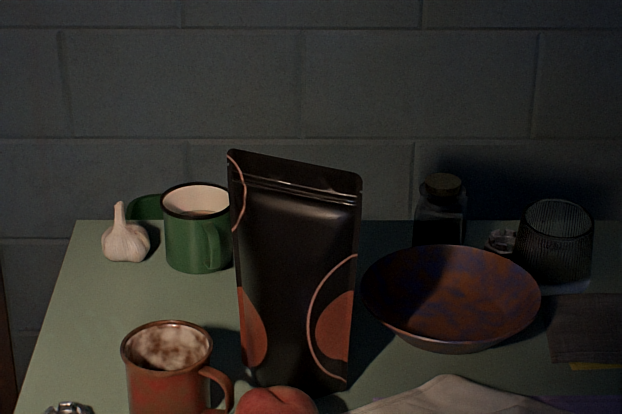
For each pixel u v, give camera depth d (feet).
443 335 4.293
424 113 6.812
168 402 3.734
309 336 3.869
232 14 6.525
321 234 3.729
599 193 7.064
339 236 3.718
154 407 3.747
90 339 4.278
